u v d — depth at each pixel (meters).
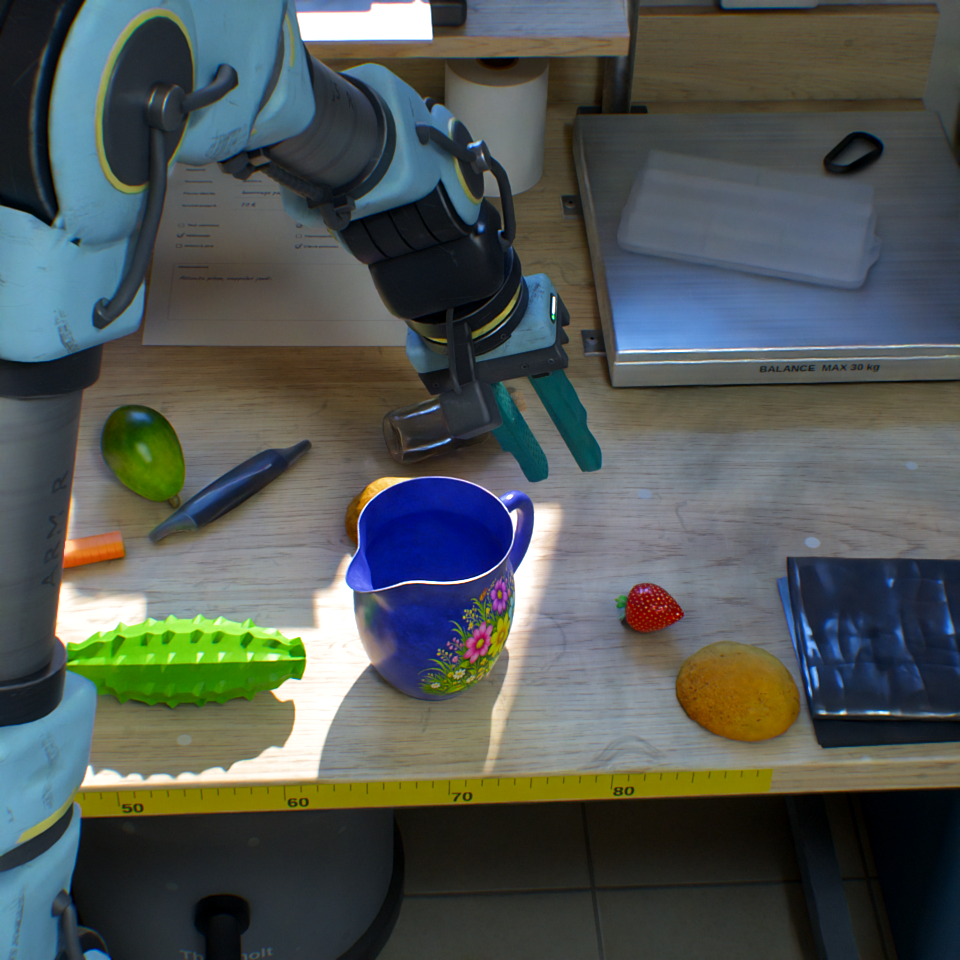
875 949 2.284
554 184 1.763
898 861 2.244
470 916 2.298
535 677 1.375
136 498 1.481
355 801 1.325
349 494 1.491
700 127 1.744
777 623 1.416
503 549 1.332
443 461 1.518
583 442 1.246
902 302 1.588
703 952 2.275
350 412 1.552
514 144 1.717
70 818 0.843
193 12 0.776
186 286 1.650
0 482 0.767
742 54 1.827
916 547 1.471
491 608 1.298
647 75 1.835
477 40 1.518
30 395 0.754
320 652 1.384
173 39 0.736
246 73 0.825
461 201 1.065
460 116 1.708
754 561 1.456
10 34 0.695
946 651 1.377
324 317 1.628
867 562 1.432
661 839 2.380
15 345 0.731
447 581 1.389
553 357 1.168
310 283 1.657
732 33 1.812
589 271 1.681
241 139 0.837
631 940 2.282
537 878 2.336
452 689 1.332
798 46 1.825
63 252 0.728
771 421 1.560
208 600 1.414
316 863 2.020
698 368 1.553
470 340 1.122
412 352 1.171
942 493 1.511
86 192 0.721
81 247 0.738
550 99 1.844
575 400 1.231
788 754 1.336
